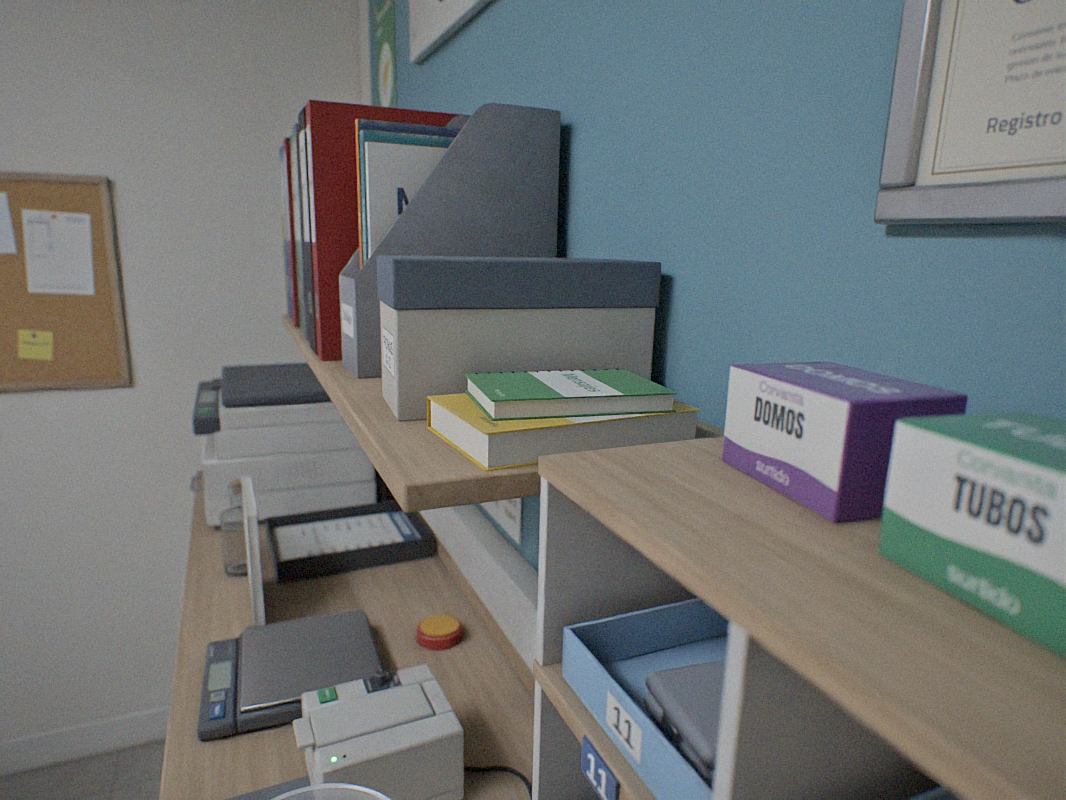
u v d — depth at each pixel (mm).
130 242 1902
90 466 1985
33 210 1789
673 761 327
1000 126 377
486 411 534
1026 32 362
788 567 284
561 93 863
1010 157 373
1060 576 223
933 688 208
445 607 1321
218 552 1526
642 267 654
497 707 1041
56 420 1927
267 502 1657
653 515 335
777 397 367
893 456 287
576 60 822
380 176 775
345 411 680
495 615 1086
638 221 724
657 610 456
